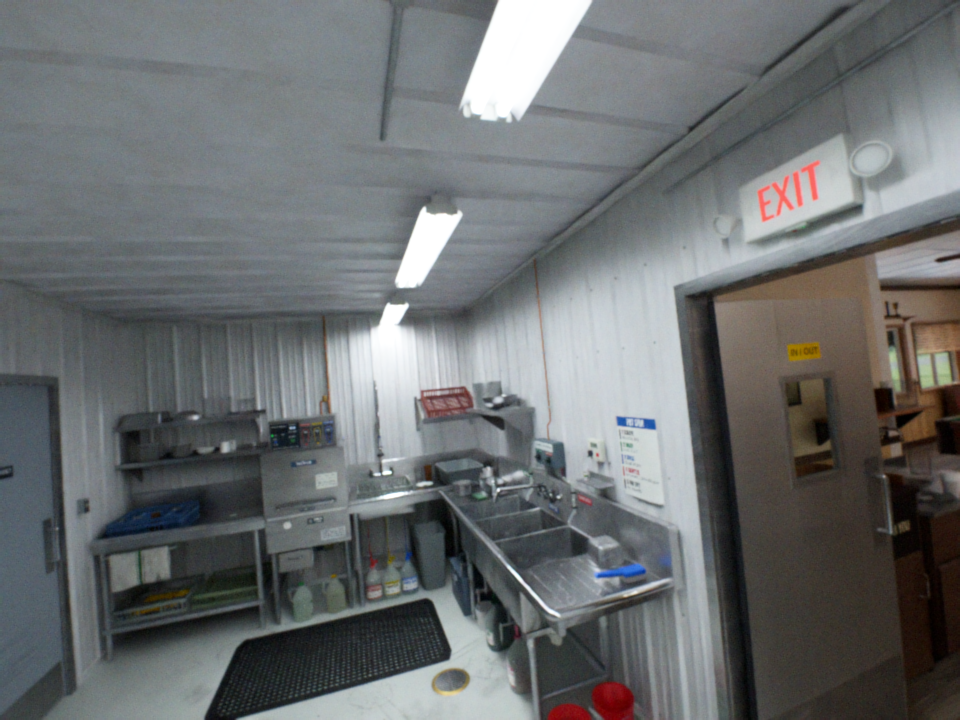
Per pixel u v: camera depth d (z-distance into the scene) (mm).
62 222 1764
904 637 2105
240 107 1195
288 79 1096
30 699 2308
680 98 1339
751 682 1546
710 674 1665
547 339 2879
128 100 1115
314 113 1256
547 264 2785
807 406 2780
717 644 1596
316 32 971
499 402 3229
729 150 1386
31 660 2343
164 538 3096
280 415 4085
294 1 862
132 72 996
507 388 3696
